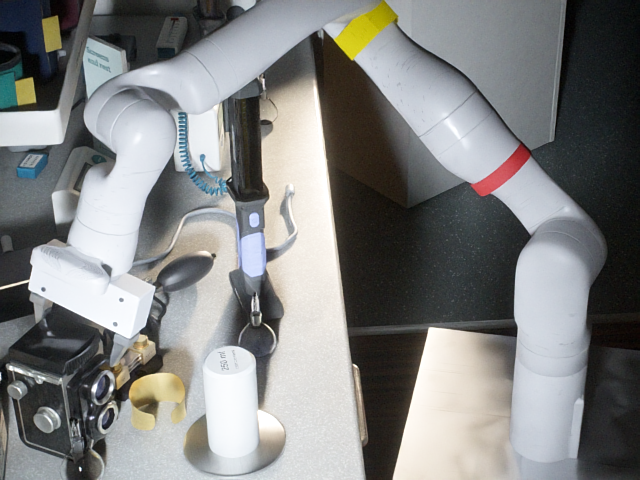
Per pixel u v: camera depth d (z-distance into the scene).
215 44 1.391
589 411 1.754
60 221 1.868
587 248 1.518
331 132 3.836
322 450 1.512
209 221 1.932
